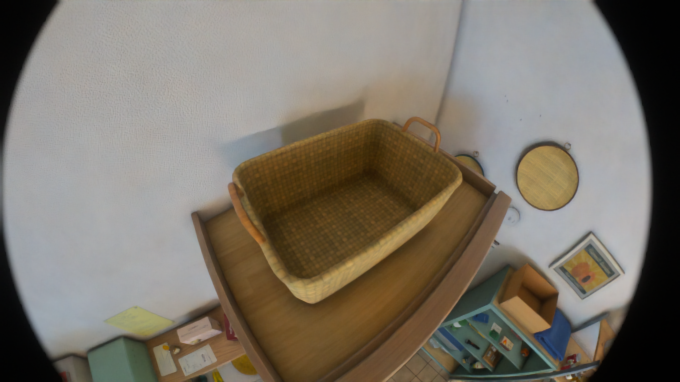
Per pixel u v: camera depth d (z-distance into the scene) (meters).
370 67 0.546
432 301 0.315
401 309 0.352
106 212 0.293
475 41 0.652
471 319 1.015
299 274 0.406
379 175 0.593
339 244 0.458
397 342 0.269
